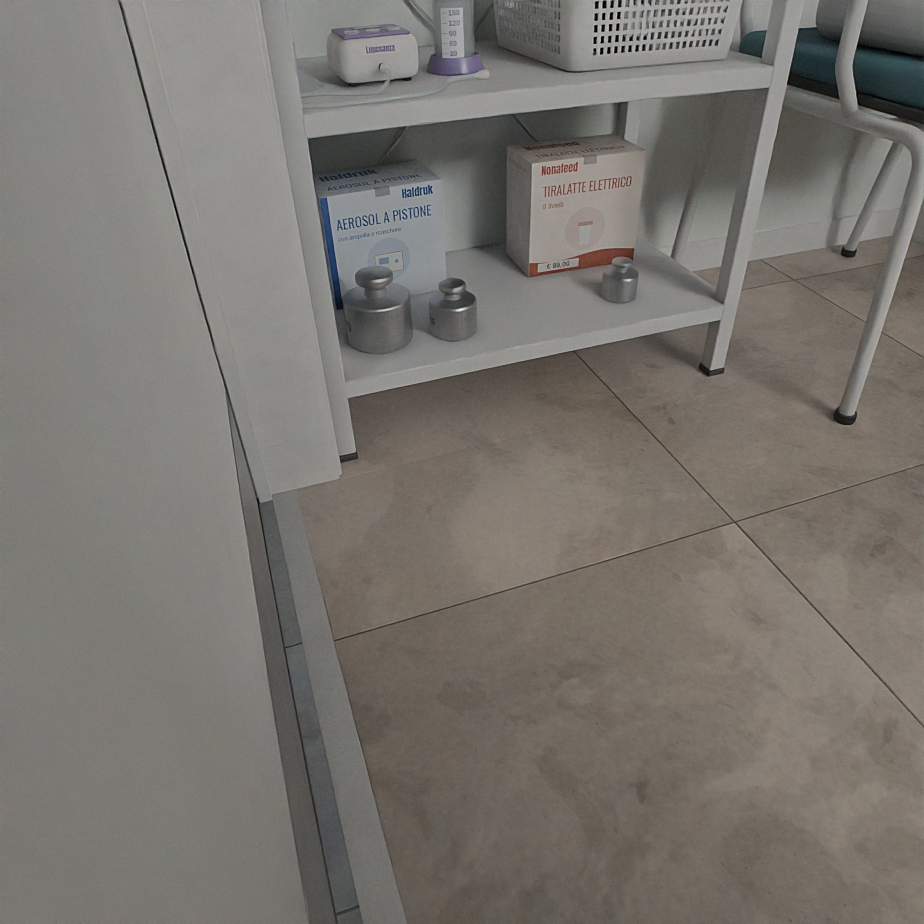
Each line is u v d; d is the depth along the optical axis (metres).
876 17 0.959
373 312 1.017
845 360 1.271
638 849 0.628
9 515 0.136
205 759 0.256
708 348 1.221
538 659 0.793
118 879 0.143
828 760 0.686
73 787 0.133
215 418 0.654
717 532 0.940
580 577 0.886
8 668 0.119
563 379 1.247
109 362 0.258
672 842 0.632
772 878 0.604
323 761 0.705
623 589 0.869
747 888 0.598
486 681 0.773
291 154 0.795
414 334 1.105
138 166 0.498
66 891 0.118
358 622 0.842
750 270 1.584
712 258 1.583
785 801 0.656
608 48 0.969
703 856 0.621
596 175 1.176
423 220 1.142
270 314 0.863
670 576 0.882
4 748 0.110
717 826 0.641
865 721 0.717
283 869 0.375
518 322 1.125
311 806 0.633
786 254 1.650
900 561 0.887
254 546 0.736
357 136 1.186
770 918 0.579
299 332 0.890
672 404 1.177
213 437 0.591
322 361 0.968
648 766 0.690
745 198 1.043
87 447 0.203
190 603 0.305
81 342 0.224
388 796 0.675
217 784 0.265
